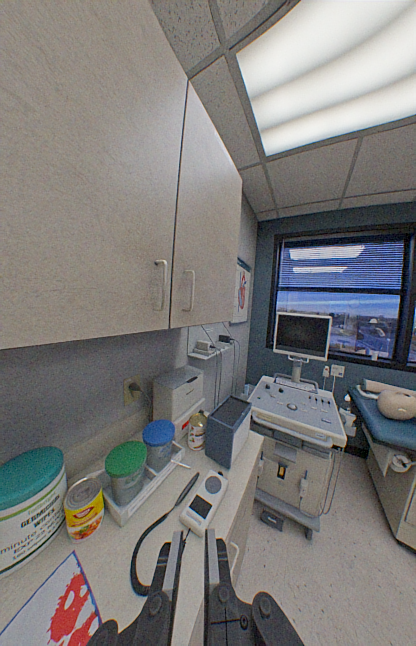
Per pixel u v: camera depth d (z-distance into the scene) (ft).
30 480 0.886
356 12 1.419
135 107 0.804
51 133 0.539
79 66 0.571
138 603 0.758
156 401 2.067
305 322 3.831
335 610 1.975
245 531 2.006
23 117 0.471
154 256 1.059
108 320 0.836
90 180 0.685
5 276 0.495
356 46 1.594
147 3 0.774
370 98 2.024
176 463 1.583
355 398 3.956
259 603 0.182
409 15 1.431
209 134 1.438
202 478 1.550
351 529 2.863
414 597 2.120
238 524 1.481
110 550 0.946
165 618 0.170
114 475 1.150
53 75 0.514
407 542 2.472
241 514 1.546
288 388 3.880
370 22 1.460
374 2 1.379
